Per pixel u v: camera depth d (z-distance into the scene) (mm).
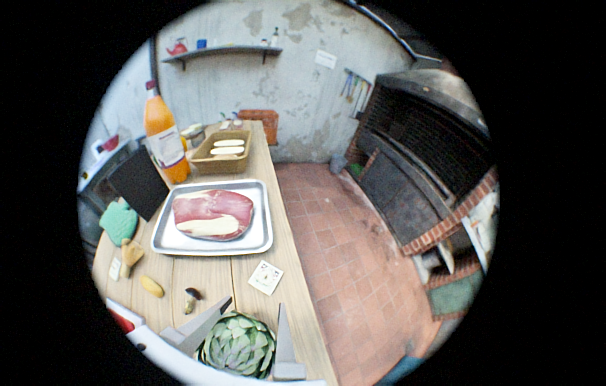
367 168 1577
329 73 912
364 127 1469
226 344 55
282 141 1559
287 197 1371
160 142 196
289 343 50
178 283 150
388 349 322
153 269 142
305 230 1127
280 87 995
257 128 743
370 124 1429
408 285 761
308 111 1289
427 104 691
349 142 1797
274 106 1161
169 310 104
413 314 507
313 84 1016
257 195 342
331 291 771
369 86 994
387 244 1125
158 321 75
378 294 737
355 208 1438
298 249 991
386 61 670
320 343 124
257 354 53
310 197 1431
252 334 76
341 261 957
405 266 928
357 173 1922
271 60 732
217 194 270
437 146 786
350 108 1311
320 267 905
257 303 171
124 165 109
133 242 151
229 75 750
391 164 1170
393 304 645
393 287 770
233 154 400
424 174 918
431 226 700
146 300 89
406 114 1104
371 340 438
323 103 1226
